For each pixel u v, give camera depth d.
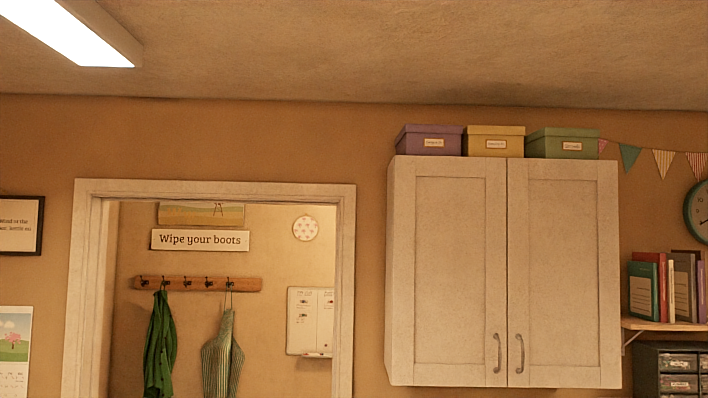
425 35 1.360
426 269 1.693
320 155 2.027
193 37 1.407
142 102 2.026
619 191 2.046
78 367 1.931
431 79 1.732
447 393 1.969
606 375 1.673
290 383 3.649
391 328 1.688
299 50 1.488
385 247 2.006
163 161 2.010
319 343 3.669
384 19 1.266
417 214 1.706
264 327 3.675
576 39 1.366
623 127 2.067
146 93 1.977
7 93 2.015
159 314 3.523
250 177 2.013
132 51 1.403
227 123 2.028
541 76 1.677
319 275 3.713
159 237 3.688
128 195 1.996
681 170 2.059
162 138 2.017
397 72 1.667
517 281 1.689
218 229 3.720
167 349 3.560
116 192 1.985
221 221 3.707
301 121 2.036
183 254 3.700
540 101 1.976
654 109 2.059
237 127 2.027
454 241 1.702
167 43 1.455
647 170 2.056
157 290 3.676
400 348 1.663
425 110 2.052
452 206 1.711
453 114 2.053
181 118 2.025
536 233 1.711
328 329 3.678
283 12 1.238
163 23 1.317
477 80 1.733
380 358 1.972
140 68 1.680
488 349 1.670
